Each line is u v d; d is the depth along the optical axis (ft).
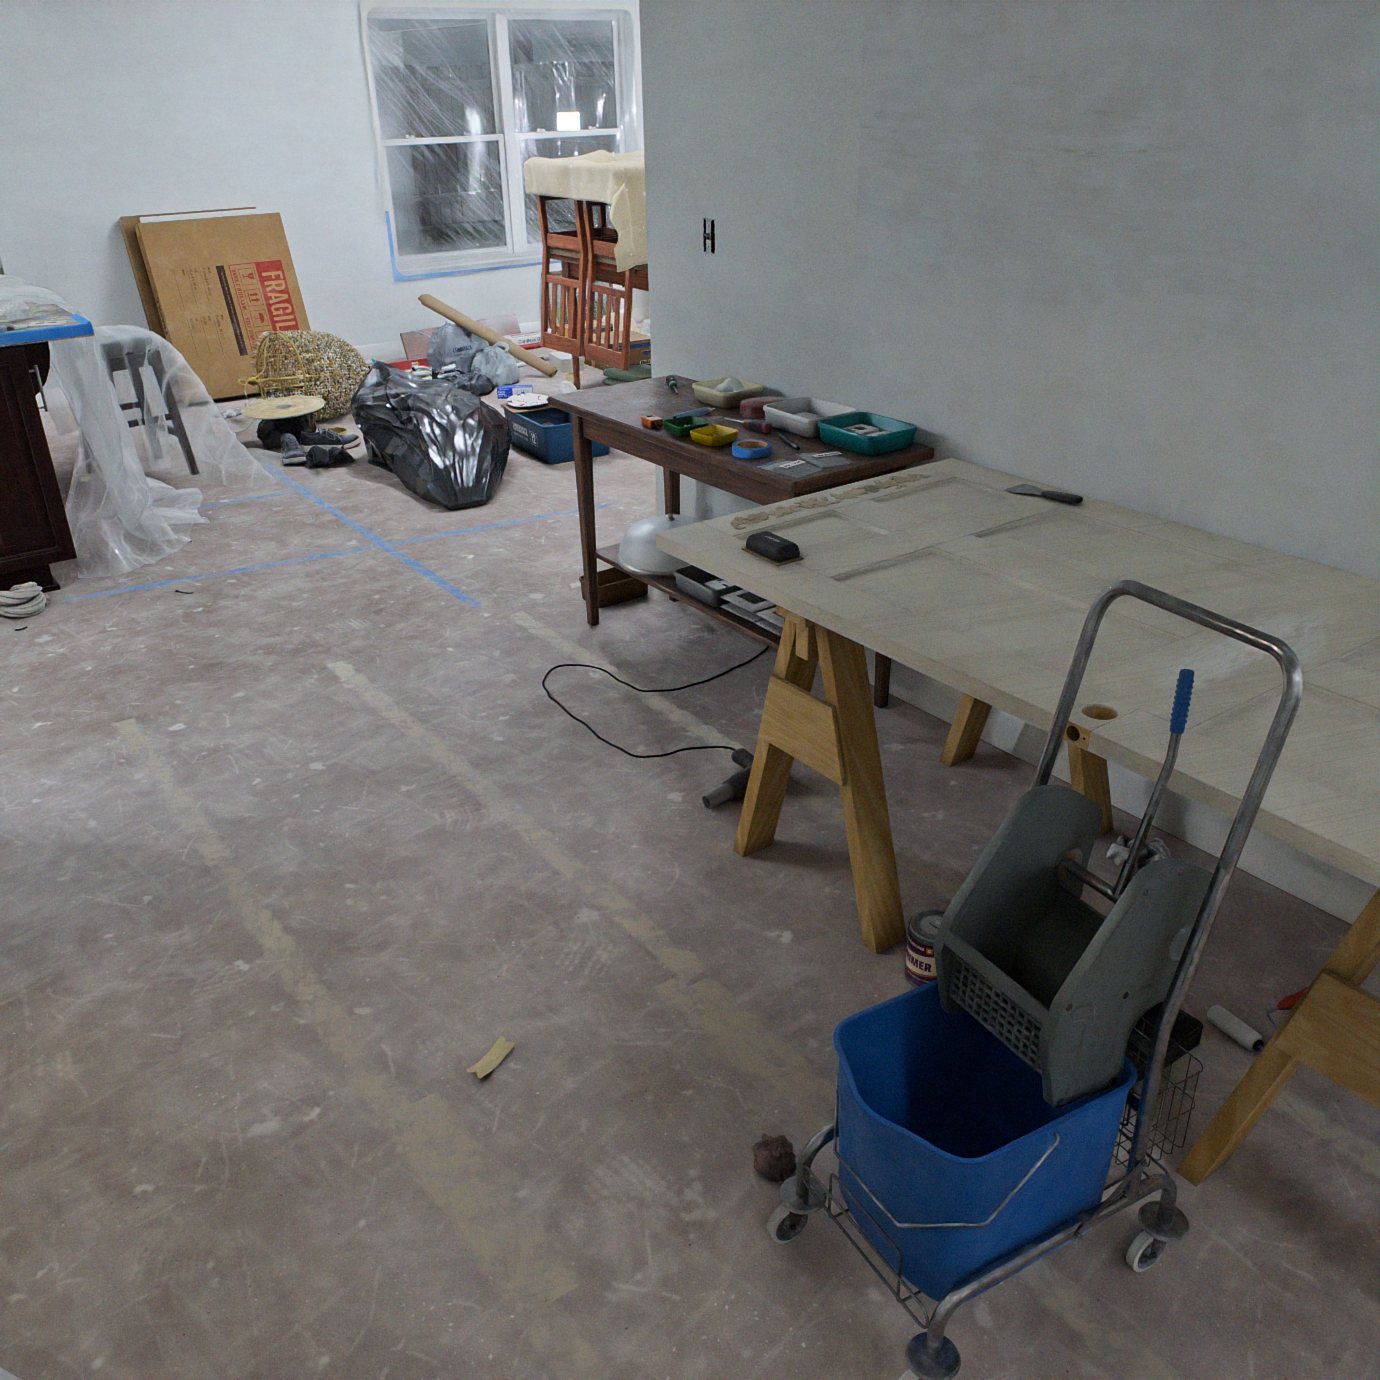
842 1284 6.139
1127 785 9.896
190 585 14.908
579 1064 7.541
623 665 12.639
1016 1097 6.381
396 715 11.739
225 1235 6.475
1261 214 7.797
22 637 13.601
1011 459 9.986
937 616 7.403
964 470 10.002
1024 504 9.194
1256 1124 7.008
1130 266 8.641
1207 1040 7.617
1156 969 5.420
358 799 10.383
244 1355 5.862
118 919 8.952
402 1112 7.220
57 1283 6.236
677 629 13.430
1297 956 8.318
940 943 5.777
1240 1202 6.533
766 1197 6.624
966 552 8.307
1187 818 9.509
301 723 11.634
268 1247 6.404
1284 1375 5.669
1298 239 7.655
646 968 8.341
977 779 10.471
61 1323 6.033
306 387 21.015
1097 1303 6.018
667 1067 7.504
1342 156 7.313
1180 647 6.888
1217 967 8.234
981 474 9.894
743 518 9.016
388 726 11.545
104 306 23.228
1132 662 6.727
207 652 13.135
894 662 11.810
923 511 9.144
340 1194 6.699
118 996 8.195
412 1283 6.194
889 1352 5.809
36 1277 6.271
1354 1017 5.512
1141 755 5.839
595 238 21.642
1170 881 5.200
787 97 10.895
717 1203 6.594
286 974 8.358
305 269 25.128
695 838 9.748
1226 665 6.665
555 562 15.358
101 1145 7.044
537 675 12.466
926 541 8.517
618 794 10.371
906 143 9.955
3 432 13.884
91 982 8.327
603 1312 6.028
